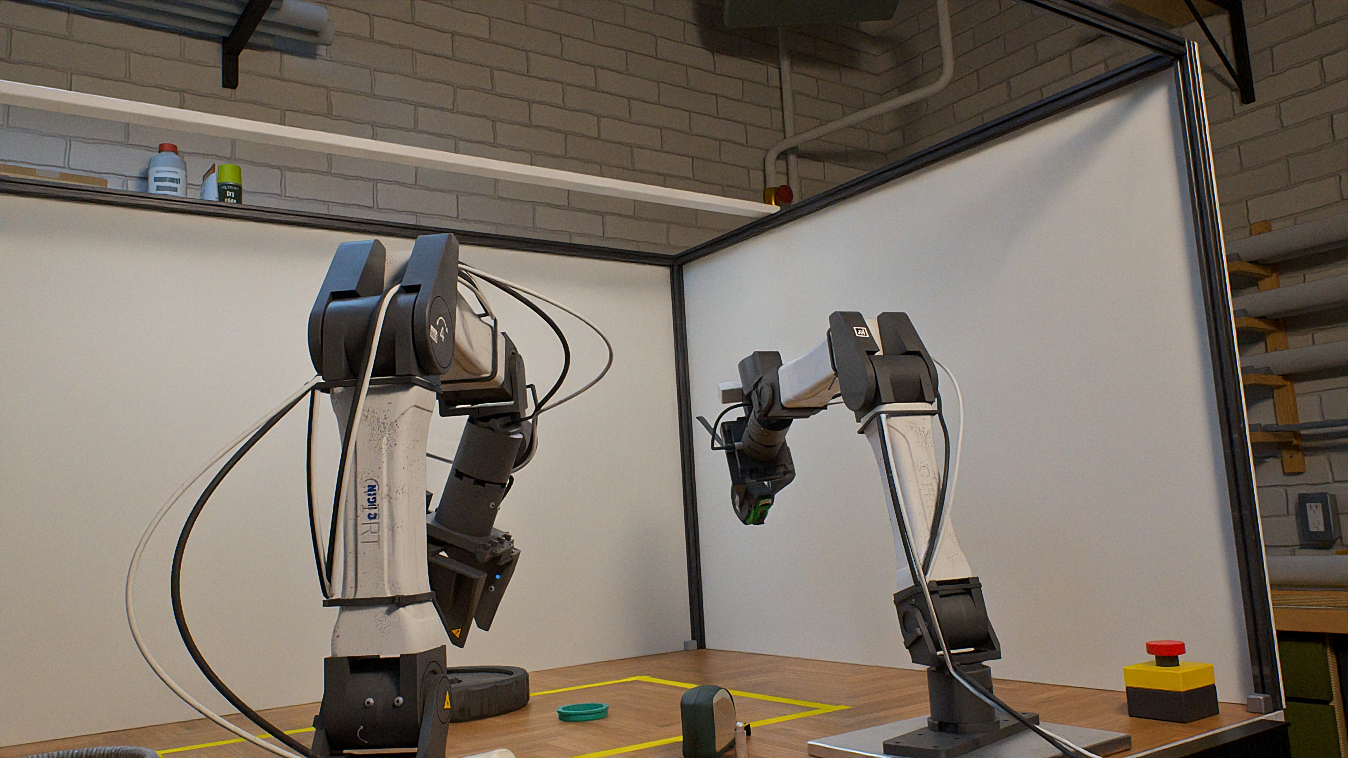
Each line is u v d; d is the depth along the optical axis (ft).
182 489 2.202
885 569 5.449
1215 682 4.030
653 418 6.801
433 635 2.472
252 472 5.353
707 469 6.740
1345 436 8.332
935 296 5.231
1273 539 8.752
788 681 5.147
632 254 6.833
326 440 5.589
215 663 5.127
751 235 6.406
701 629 6.698
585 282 6.657
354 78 8.770
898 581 3.616
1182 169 4.202
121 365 5.083
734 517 6.496
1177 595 4.164
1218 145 9.235
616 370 6.693
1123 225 4.405
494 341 3.195
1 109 7.252
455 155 5.061
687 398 6.902
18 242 4.912
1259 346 8.894
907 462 3.657
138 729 4.858
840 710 4.303
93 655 4.841
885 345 4.008
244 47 8.279
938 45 11.876
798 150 11.645
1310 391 8.554
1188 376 4.155
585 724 4.325
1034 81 10.815
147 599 5.000
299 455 5.498
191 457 5.201
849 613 5.654
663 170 10.511
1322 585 7.183
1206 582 4.071
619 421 6.650
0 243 4.871
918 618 3.462
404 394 2.463
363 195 8.666
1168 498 4.207
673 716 4.389
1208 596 4.062
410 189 8.914
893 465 3.347
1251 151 9.001
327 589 2.399
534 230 9.553
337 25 8.752
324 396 5.617
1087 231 4.544
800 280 6.062
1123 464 4.371
